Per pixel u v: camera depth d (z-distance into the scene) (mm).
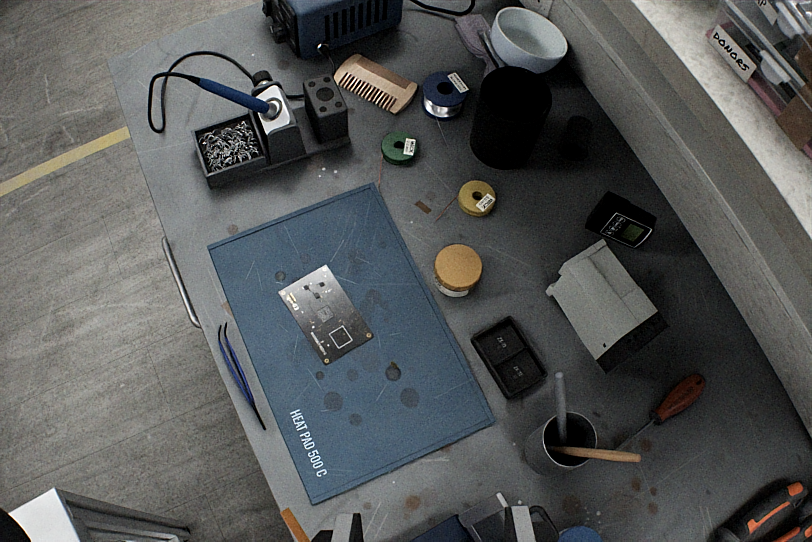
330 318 714
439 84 811
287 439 664
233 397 679
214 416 1436
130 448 1394
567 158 814
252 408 676
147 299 1528
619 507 659
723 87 353
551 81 862
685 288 759
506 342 718
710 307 752
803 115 324
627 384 711
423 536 620
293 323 711
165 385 1454
